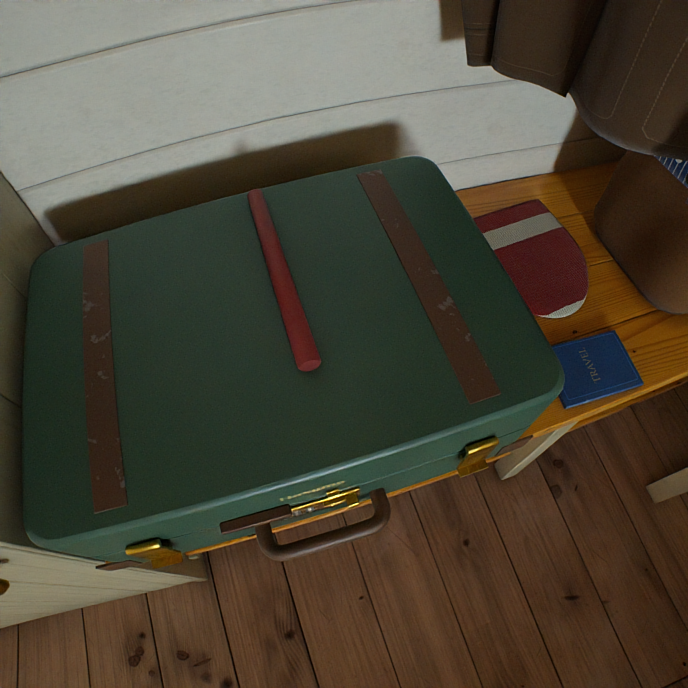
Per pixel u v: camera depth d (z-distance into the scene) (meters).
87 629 0.849
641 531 0.924
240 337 0.451
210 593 0.892
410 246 0.502
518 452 0.872
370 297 0.471
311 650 0.836
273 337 0.451
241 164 0.636
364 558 0.926
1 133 0.477
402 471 0.465
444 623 0.855
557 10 0.406
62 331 0.460
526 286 0.692
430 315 0.457
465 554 0.923
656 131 0.387
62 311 0.473
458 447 0.453
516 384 0.420
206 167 0.622
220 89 0.530
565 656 0.810
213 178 0.641
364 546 0.938
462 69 0.601
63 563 0.453
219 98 0.540
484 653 0.823
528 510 0.962
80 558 0.465
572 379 0.614
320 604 0.881
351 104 0.609
